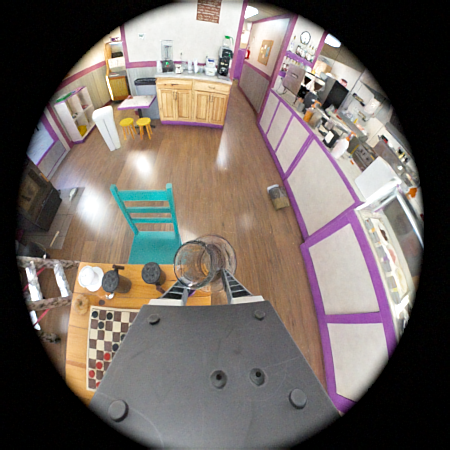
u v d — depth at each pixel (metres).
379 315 0.685
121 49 2.036
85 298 0.481
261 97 3.137
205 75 1.932
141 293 0.570
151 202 1.638
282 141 2.236
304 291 1.471
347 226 1.073
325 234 1.328
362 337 0.794
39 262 0.679
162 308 0.071
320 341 1.225
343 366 0.896
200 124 2.640
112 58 1.991
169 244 0.990
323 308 1.280
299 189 1.890
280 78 2.211
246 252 1.570
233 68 2.078
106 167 1.771
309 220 1.711
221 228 1.651
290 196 2.091
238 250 1.563
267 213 1.889
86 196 1.498
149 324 0.059
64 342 0.786
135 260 0.891
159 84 1.812
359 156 2.443
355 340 0.853
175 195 1.747
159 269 0.505
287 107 1.950
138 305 0.544
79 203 1.434
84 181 1.593
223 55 1.602
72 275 1.074
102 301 0.511
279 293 1.418
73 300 0.471
